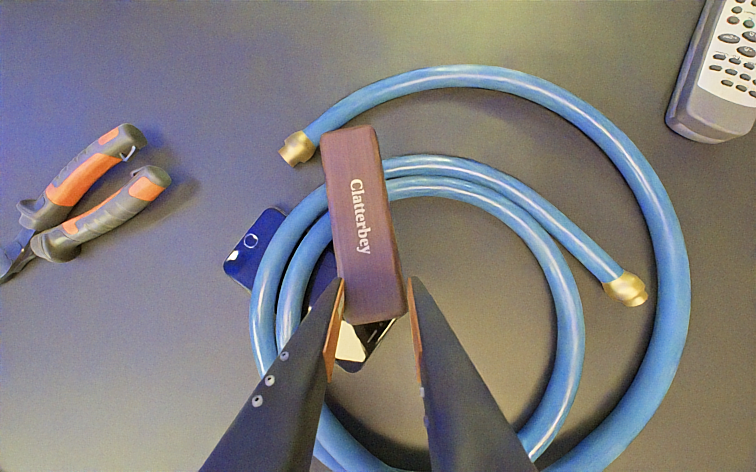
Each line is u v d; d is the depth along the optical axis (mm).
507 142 230
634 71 233
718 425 202
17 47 255
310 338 97
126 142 212
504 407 208
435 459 67
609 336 211
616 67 234
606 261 198
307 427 74
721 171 222
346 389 213
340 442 184
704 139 218
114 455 214
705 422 203
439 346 92
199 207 233
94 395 219
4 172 242
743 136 224
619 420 193
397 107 237
